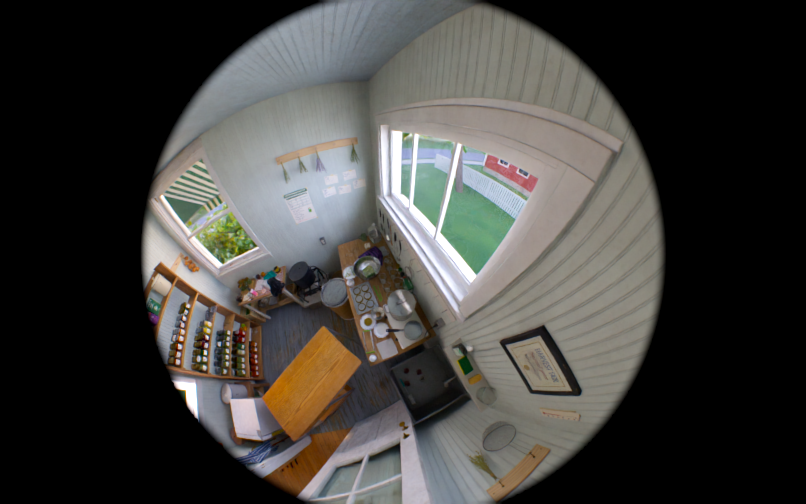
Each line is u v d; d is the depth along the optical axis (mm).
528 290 327
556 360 213
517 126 190
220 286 1175
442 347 1180
